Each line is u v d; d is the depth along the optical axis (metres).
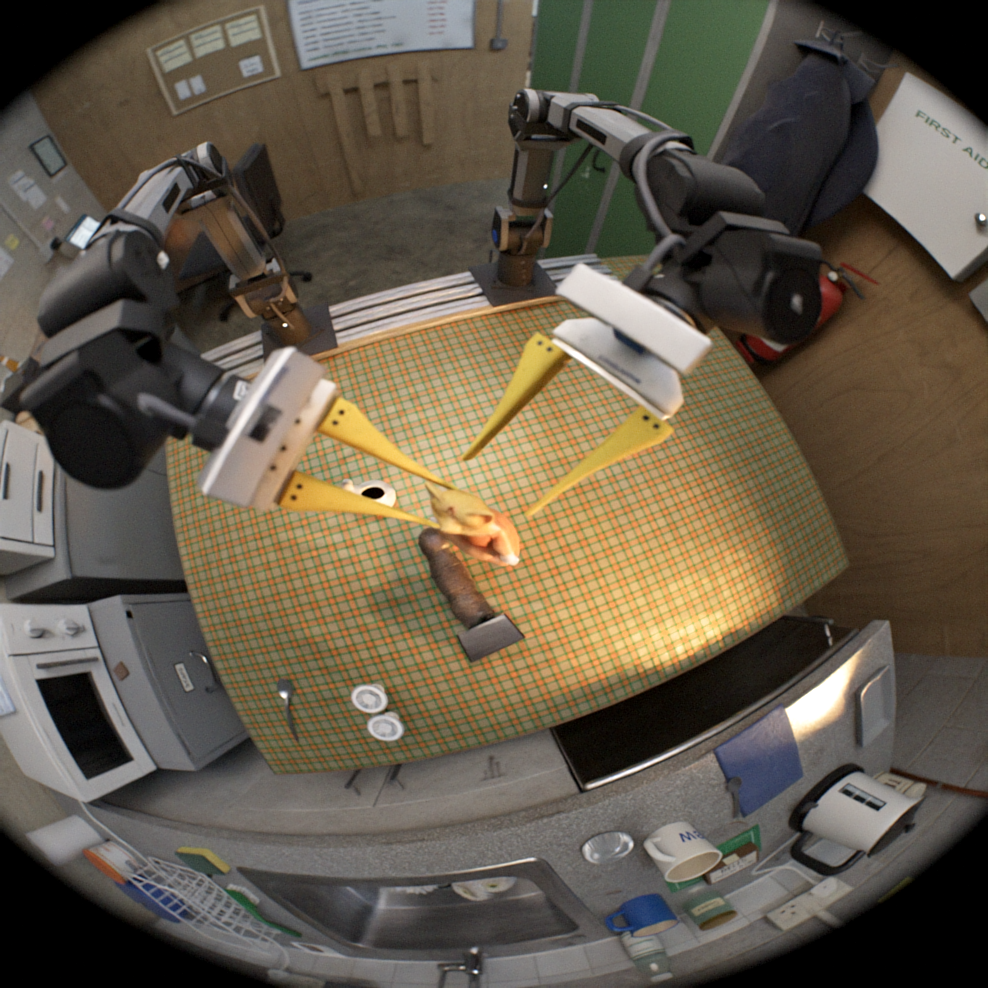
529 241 0.529
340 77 0.913
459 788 0.476
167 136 0.821
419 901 0.315
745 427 0.610
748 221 0.147
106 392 0.107
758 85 0.232
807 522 0.556
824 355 0.843
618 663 0.485
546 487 0.567
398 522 0.546
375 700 0.418
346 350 0.635
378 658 0.482
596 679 0.478
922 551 0.641
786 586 0.519
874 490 0.810
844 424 0.866
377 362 0.630
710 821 0.283
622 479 0.574
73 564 0.559
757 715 0.368
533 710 0.462
